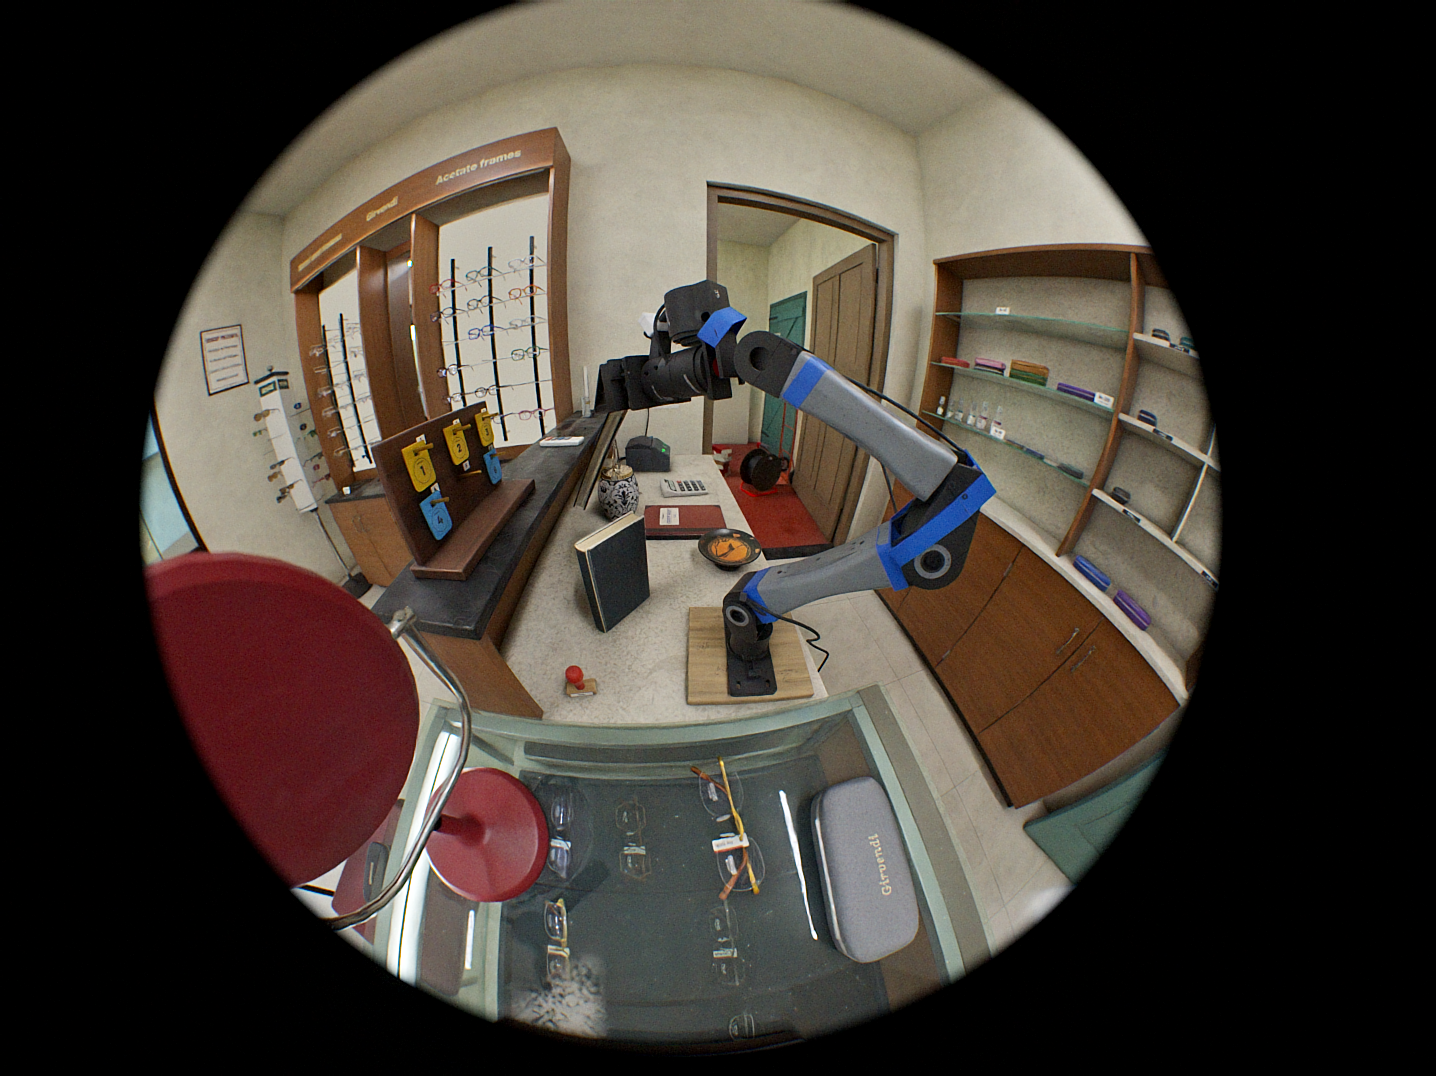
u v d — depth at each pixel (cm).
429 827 8.1
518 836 12.6
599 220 86.6
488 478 44.5
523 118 45.2
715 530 73.6
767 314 342.0
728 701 38.7
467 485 38.0
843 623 140.4
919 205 74.2
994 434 74.9
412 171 44.6
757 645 41.9
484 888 7.7
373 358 84.3
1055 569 45.5
